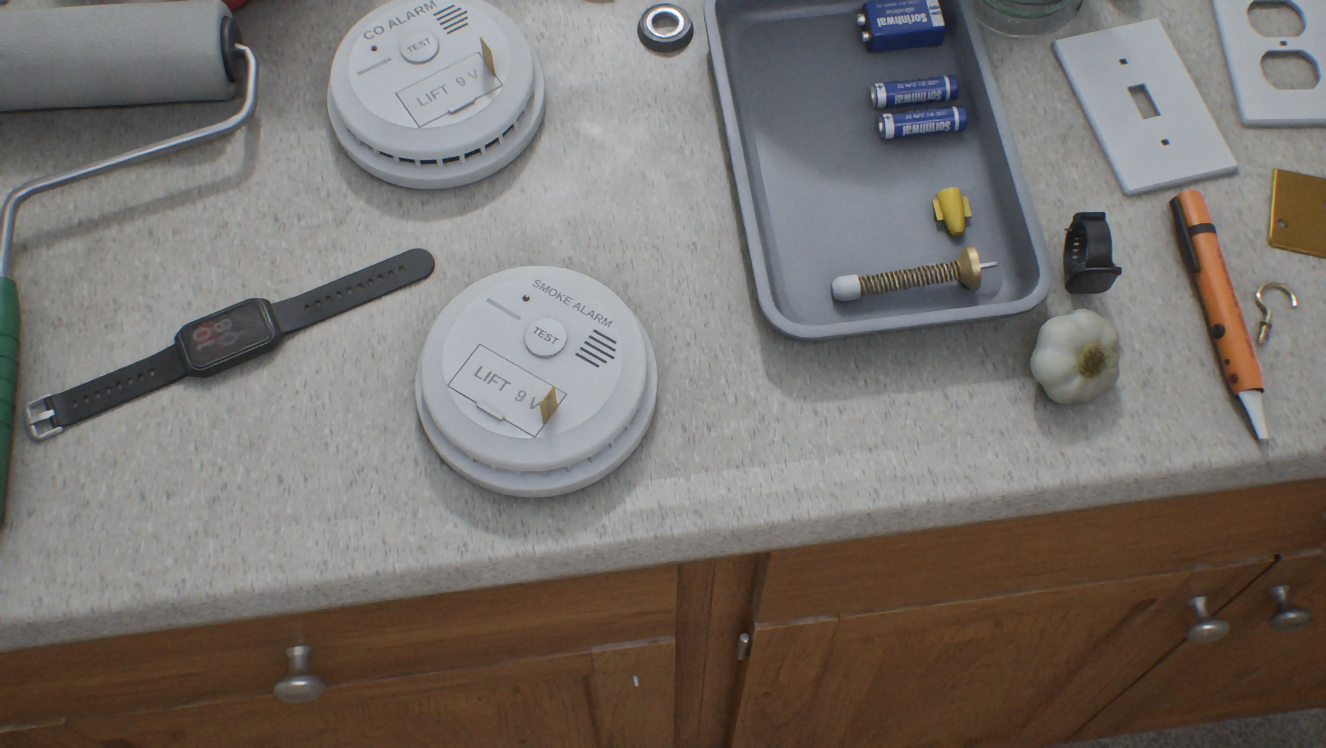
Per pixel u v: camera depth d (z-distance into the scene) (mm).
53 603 703
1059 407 752
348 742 1055
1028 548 853
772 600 876
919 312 774
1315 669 1306
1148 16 872
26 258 796
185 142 799
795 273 785
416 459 740
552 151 828
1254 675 1292
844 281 768
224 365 757
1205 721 1464
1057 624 1034
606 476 735
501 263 794
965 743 1411
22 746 939
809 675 1059
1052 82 849
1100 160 824
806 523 725
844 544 799
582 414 709
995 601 948
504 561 715
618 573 791
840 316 773
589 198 813
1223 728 1578
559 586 797
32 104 818
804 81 845
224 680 869
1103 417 749
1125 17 872
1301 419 747
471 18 826
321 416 751
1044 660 1125
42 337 774
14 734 912
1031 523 811
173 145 797
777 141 826
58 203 813
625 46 863
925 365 764
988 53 859
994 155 805
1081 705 1301
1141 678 1232
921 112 818
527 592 798
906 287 771
